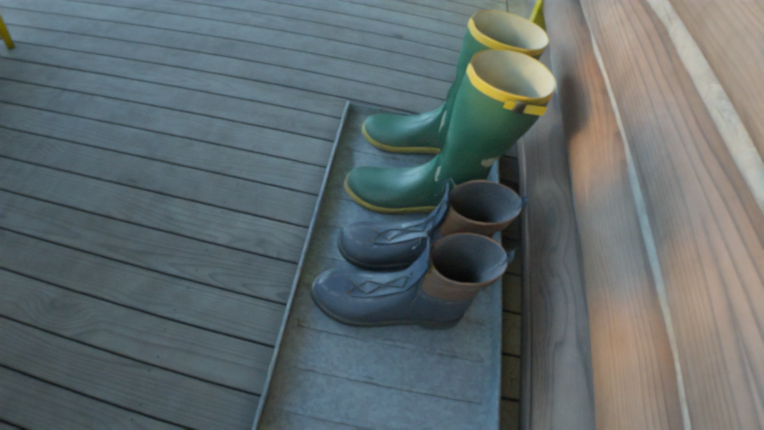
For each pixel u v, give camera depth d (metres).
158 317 0.817
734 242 0.375
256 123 1.138
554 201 0.832
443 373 0.798
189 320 0.819
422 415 0.751
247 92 1.207
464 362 0.813
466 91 0.741
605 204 0.623
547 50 1.115
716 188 0.414
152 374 0.753
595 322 0.564
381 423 0.738
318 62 1.313
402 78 1.302
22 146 1.032
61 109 1.118
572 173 0.752
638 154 0.541
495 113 0.720
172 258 0.891
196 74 1.238
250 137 1.107
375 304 0.796
